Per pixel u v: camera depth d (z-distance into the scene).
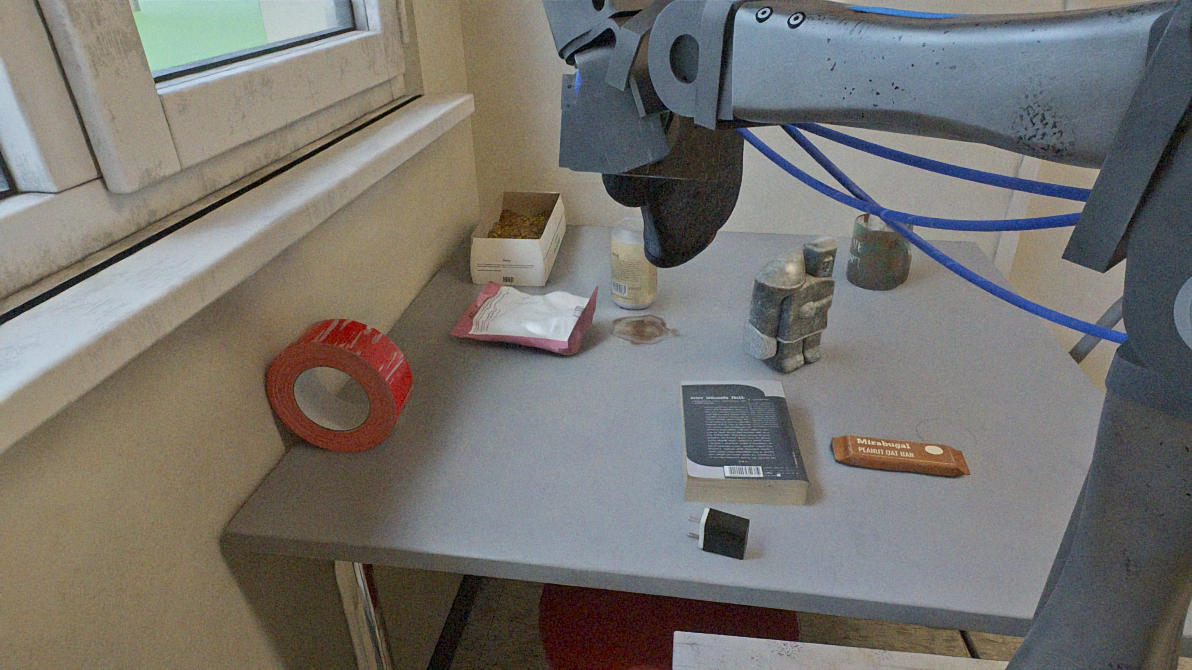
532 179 1.315
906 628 1.407
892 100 0.286
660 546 0.621
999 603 0.567
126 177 0.534
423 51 1.051
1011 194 1.208
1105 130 0.234
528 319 0.902
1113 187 0.227
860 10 0.320
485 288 0.996
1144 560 0.269
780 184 1.254
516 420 0.783
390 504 0.670
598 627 0.878
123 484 0.542
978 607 0.564
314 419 0.726
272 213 0.614
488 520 0.650
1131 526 0.269
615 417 0.787
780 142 1.220
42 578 0.480
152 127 0.555
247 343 0.679
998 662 0.534
